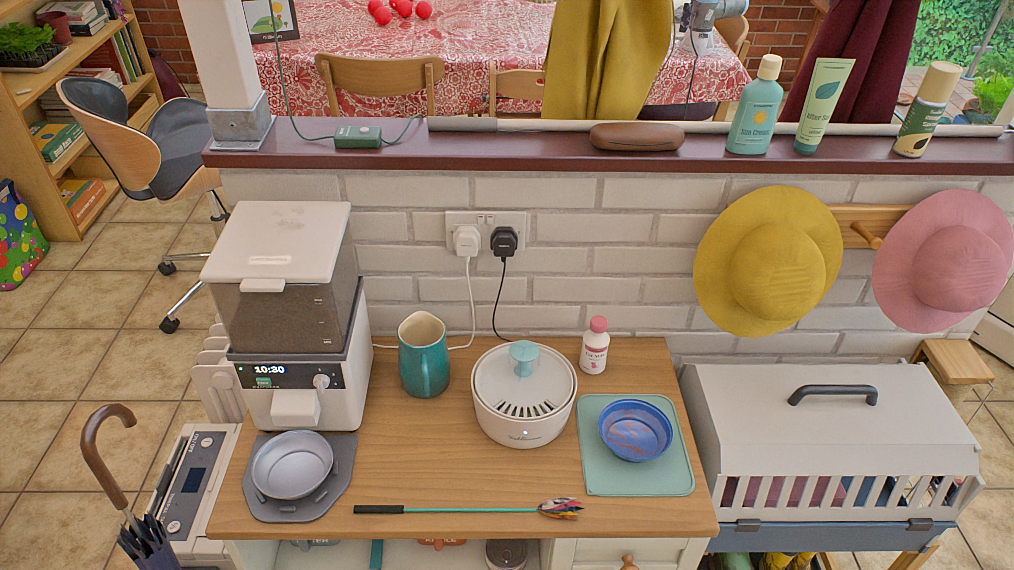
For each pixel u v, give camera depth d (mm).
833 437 1162
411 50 2473
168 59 3875
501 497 1088
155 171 1942
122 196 3029
